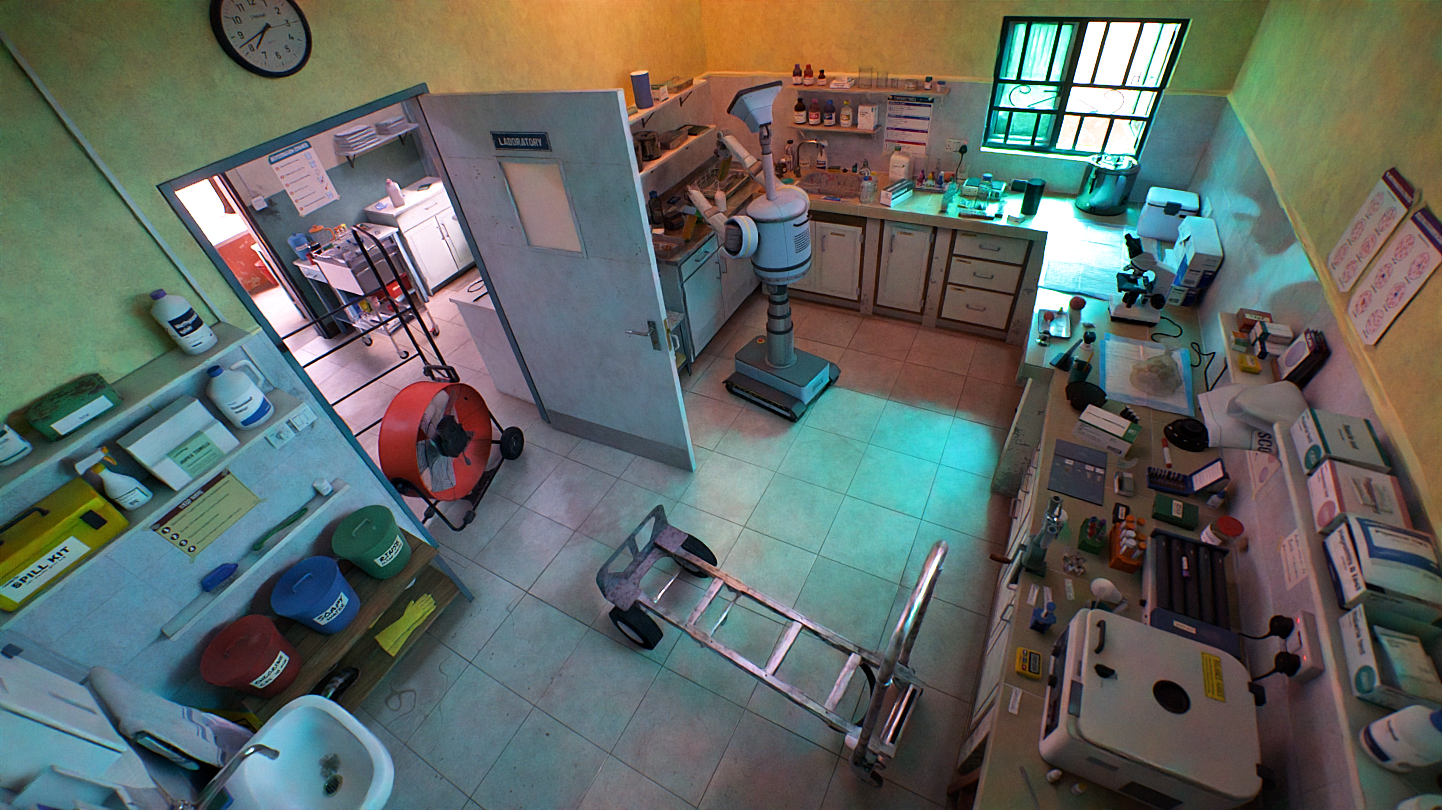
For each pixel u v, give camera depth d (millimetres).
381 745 1529
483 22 2437
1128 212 3211
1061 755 1205
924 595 1321
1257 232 2032
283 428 2099
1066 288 2690
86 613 1689
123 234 1572
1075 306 2524
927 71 3430
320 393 2232
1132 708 1143
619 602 2359
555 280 2635
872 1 3320
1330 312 1437
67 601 1639
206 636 2040
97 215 1509
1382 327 1220
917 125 3657
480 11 2408
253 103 1775
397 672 2492
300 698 1630
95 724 1086
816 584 2625
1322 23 1892
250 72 1743
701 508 3028
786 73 3847
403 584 2332
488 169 2349
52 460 1395
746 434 3401
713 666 2388
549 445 3508
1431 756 684
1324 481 1053
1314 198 1686
